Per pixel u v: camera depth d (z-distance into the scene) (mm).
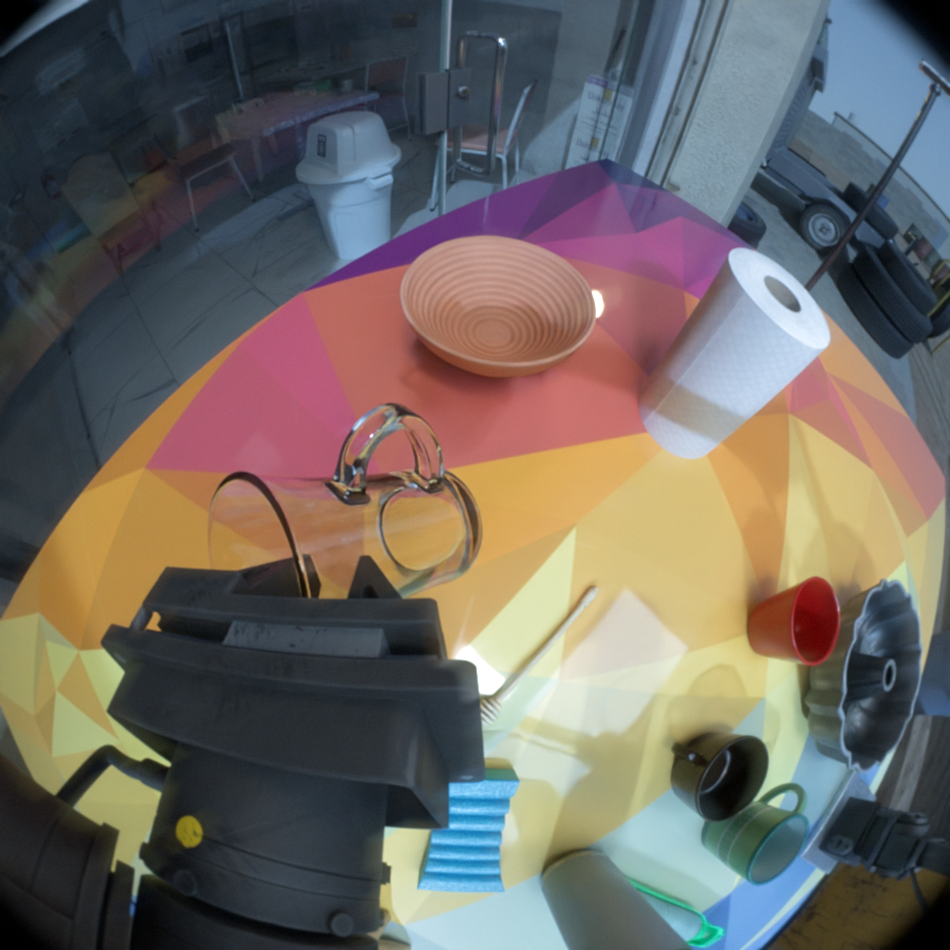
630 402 466
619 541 401
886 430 506
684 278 580
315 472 413
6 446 584
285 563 130
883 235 1820
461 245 444
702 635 364
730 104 831
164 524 379
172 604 84
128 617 333
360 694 69
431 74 524
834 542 409
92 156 916
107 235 1537
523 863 266
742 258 263
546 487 419
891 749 198
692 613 373
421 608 85
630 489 423
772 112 722
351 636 82
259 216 1973
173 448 415
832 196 1953
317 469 414
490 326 480
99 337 1592
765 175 3303
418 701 70
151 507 385
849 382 539
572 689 343
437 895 245
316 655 77
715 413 351
